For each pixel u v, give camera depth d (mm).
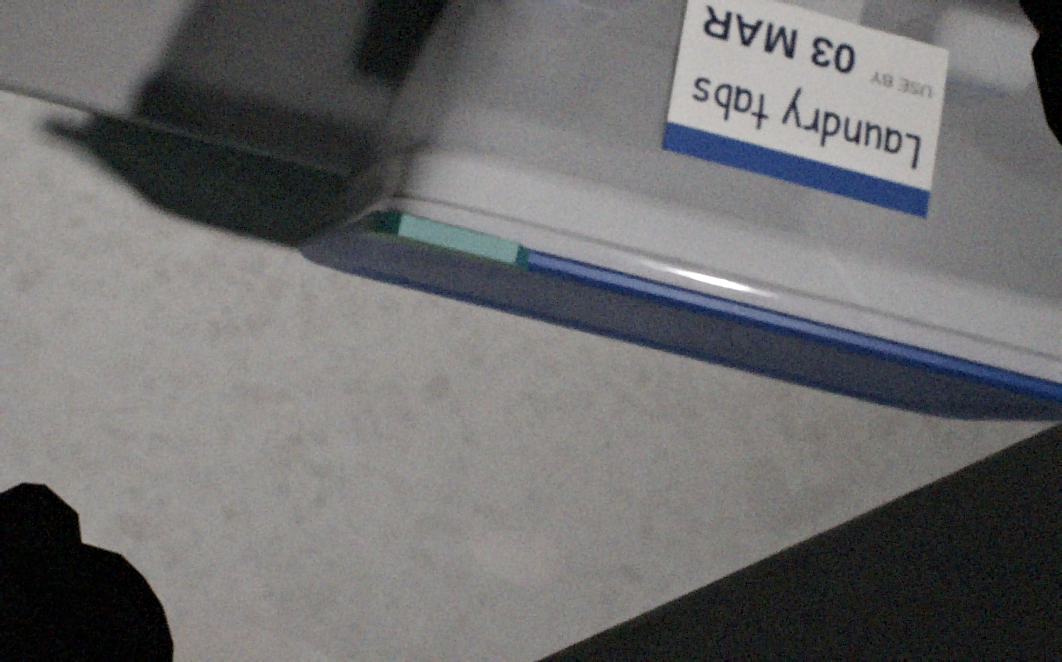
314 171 889
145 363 876
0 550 190
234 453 881
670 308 672
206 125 854
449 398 896
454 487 896
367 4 865
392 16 867
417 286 777
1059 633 117
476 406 898
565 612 902
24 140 870
